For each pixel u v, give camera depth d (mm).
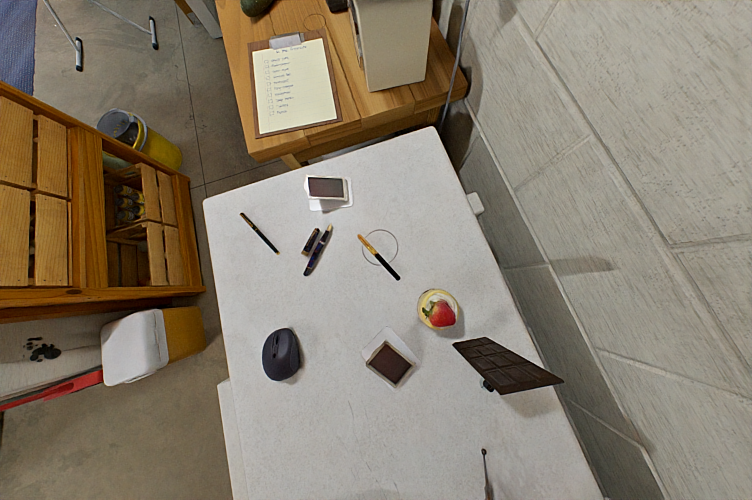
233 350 384
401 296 395
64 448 1114
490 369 251
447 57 510
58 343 863
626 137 262
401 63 447
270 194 447
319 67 509
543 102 351
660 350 304
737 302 220
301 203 440
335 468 341
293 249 420
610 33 245
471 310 386
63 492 1073
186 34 1711
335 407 359
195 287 1202
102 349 927
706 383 268
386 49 417
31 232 754
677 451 327
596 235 339
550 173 382
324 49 522
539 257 481
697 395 279
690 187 225
